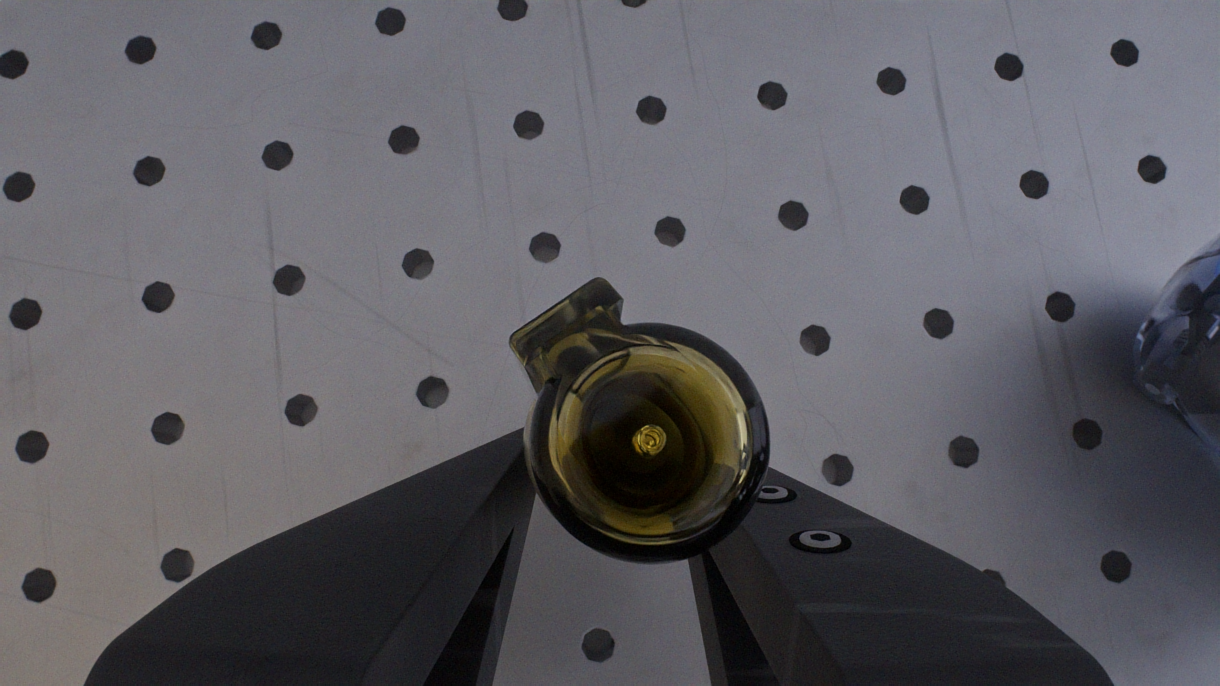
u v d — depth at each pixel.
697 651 0.188
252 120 0.201
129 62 0.202
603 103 0.204
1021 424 0.197
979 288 0.201
